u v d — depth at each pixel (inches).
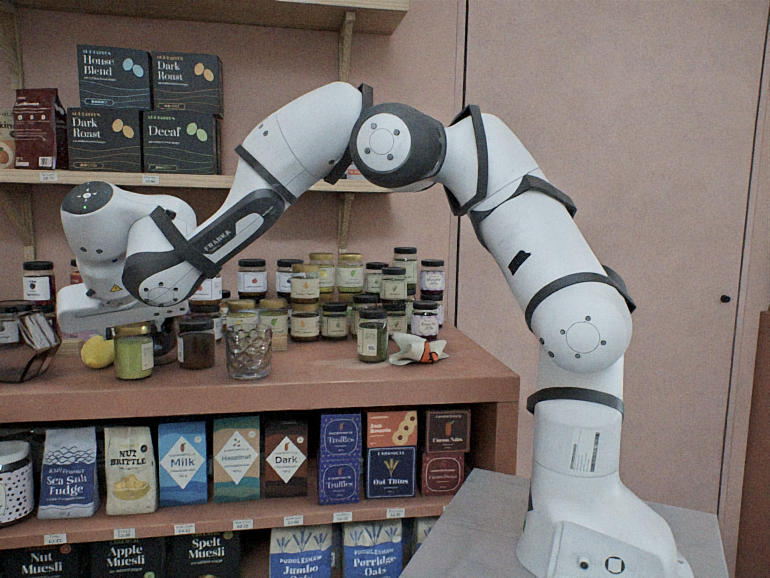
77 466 44.72
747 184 73.75
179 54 54.67
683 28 69.67
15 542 42.47
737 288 75.52
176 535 45.93
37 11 58.78
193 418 46.54
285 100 63.56
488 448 48.82
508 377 46.52
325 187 56.94
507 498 40.60
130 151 54.47
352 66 64.20
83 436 45.07
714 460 78.45
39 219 61.32
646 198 71.85
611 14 68.06
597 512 31.10
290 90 63.50
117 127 54.04
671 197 72.36
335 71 63.98
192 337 46.72
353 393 44.65
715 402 77.28
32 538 42.62
